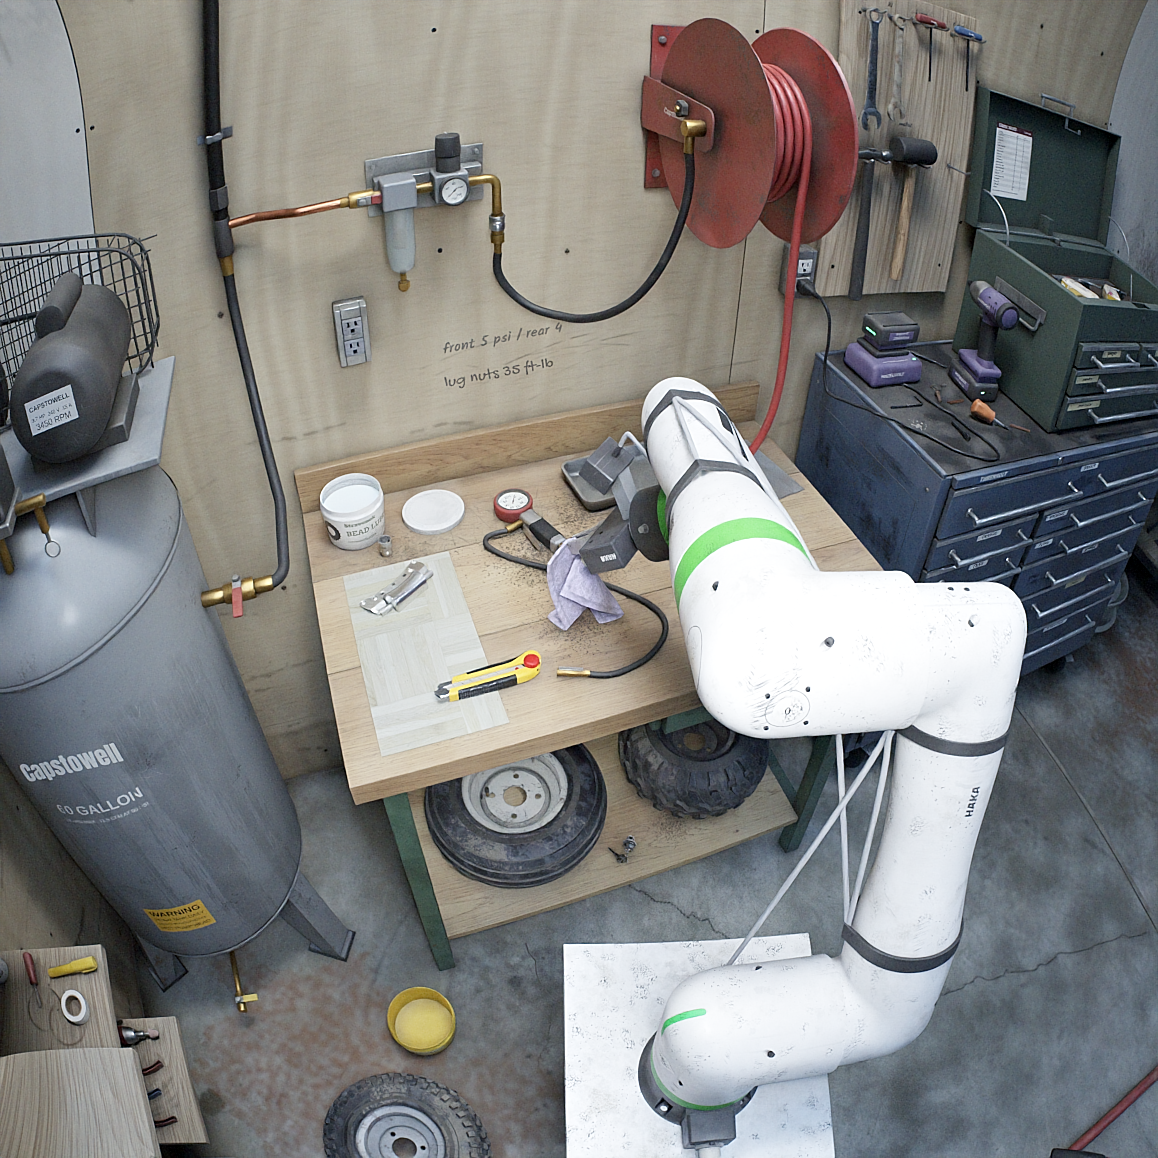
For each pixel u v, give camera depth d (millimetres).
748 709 592
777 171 1073
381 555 1467
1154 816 1938
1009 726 644
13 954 885
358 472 1536
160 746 1073
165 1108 1007
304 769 2044
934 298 1780
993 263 1581
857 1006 730
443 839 1677
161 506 1047
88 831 1069
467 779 1767
